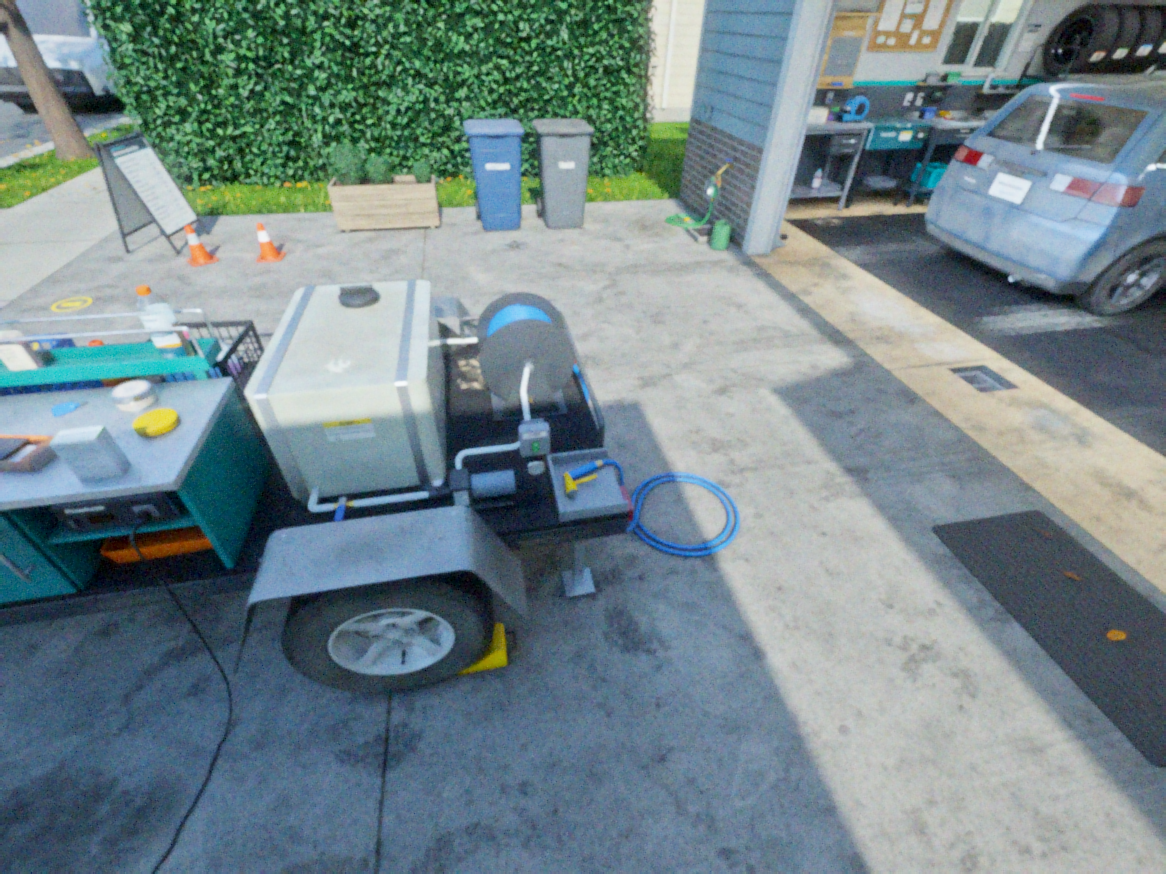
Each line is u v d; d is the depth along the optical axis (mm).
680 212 6110
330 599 1408
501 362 1985
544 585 2126
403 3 5734
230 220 5562
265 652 1887
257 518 1694
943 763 1651
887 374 3430
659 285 4476
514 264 4779
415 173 5223
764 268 4816
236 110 6014
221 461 1541
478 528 1551
